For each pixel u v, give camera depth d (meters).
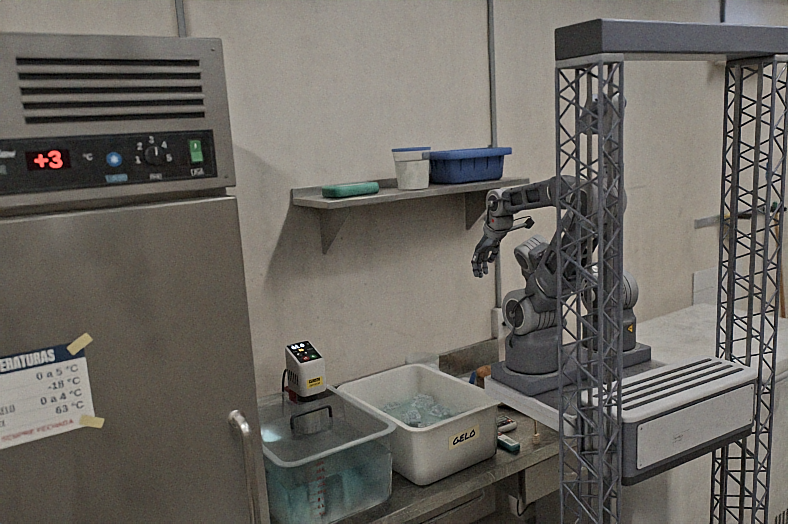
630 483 1.382
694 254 3.389
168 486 1.219
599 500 1.346
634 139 3.005
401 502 1.687
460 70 2.400
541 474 1.945
